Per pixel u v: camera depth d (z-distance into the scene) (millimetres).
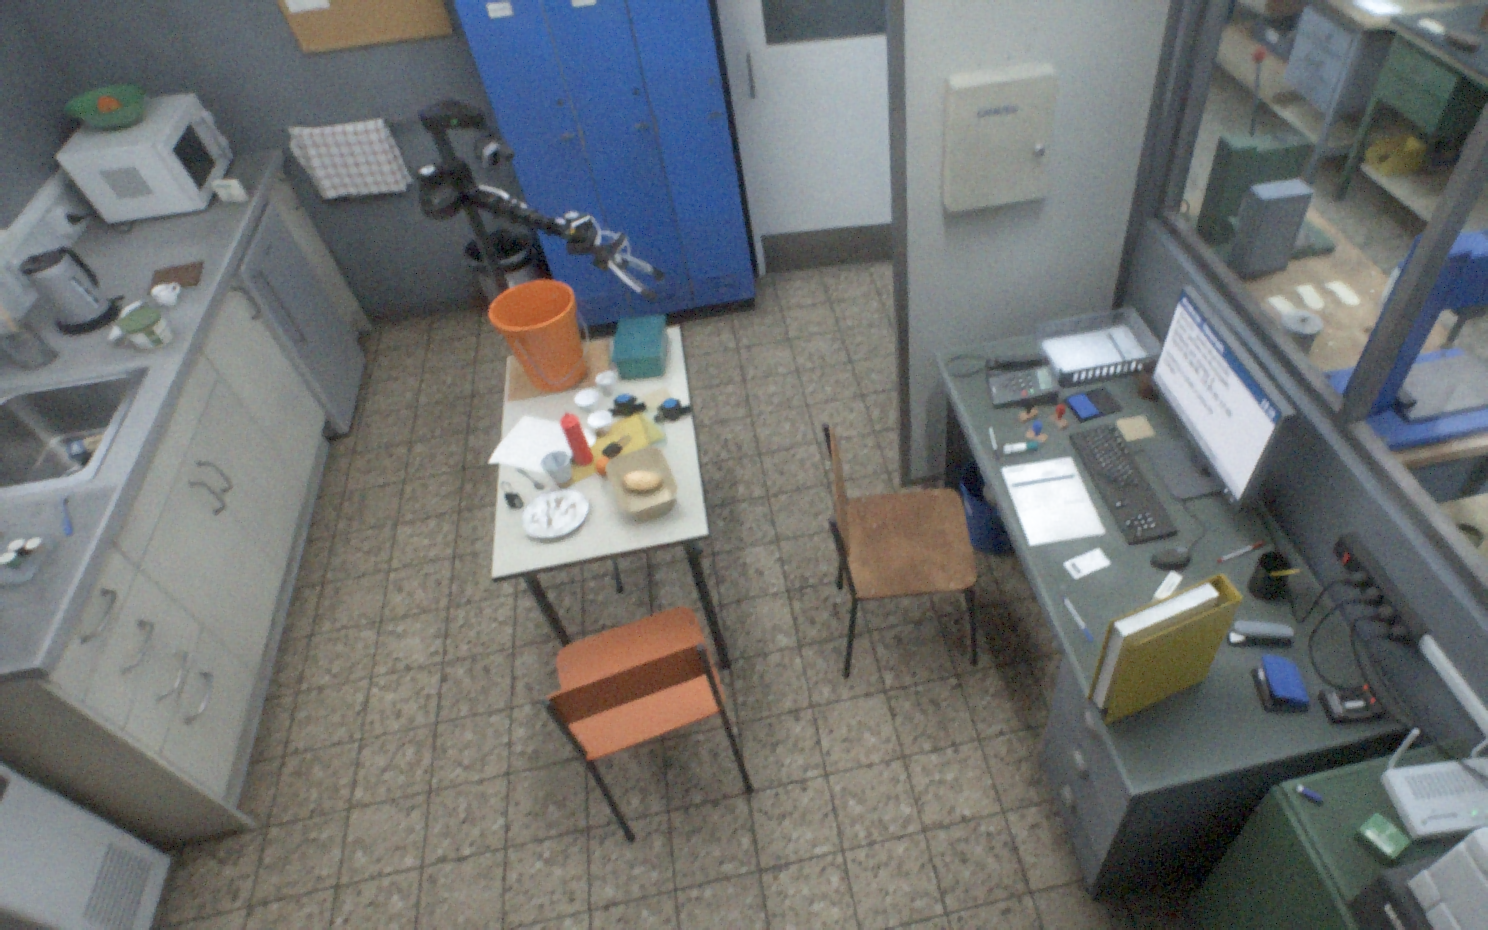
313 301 3754
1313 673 2062
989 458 2563
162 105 3404
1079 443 2569
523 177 3586
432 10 3496
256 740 2924
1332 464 2133
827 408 3870
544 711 2950
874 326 4239
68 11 3264
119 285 3081
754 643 3091
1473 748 1829
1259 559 2182
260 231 3427
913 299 2880
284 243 3599
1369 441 2065
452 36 3588
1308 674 2061
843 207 4304
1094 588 2247
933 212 2658
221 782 2632
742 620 3157
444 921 2518
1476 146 1601
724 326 4292
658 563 3343
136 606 2429
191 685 2586
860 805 2693
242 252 3263
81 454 2711
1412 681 2006
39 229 3131
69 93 3436
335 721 2958
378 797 2774
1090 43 2379
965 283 2878
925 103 2403
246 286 3274
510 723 2926
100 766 2353
